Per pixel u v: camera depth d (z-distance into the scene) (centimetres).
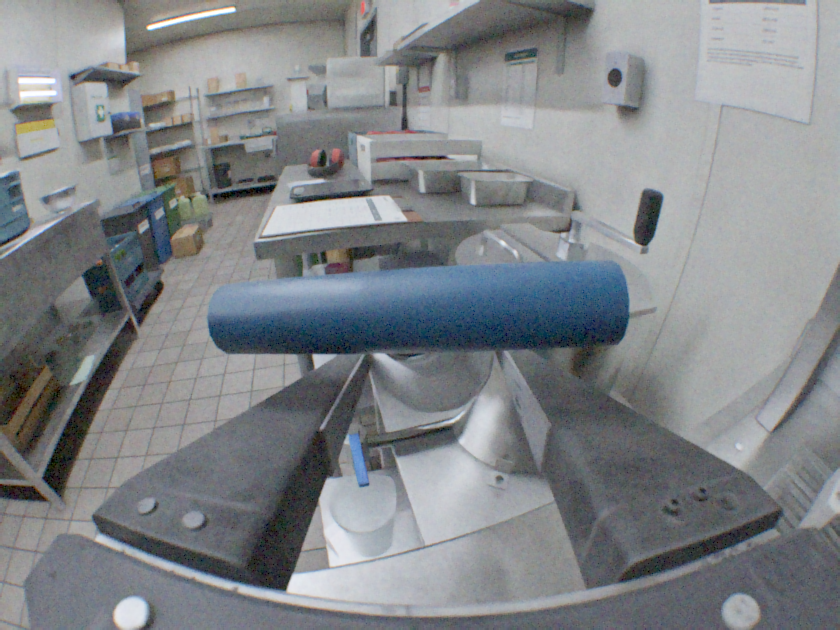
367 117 186.8
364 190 85.3
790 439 19.4
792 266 32.5
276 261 66.2
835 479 10.5
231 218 392.3
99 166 207.2
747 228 39.0
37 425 89.2
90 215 129.6
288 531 5.7
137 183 280.1
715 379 48.2
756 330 39.8
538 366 11.8
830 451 17.0
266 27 396.2
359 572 16.2
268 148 452.6
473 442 52.5
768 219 35.1
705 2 31.1
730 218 41.7
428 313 7.9
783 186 31.4
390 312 8.1
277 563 5.0
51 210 112.7
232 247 305.2
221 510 5.0
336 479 85.8
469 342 8.1
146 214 239.0
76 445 106.9
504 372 13.6
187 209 340.3
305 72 454.9
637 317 38.1
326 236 63.7
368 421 138.1
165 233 280.4
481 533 18.4
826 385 25.4
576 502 6.1
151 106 366.7
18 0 63.8
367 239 66.5
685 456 5.9
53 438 87.2
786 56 23.3
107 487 94.7
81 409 125.0
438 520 44.9
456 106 131.8
